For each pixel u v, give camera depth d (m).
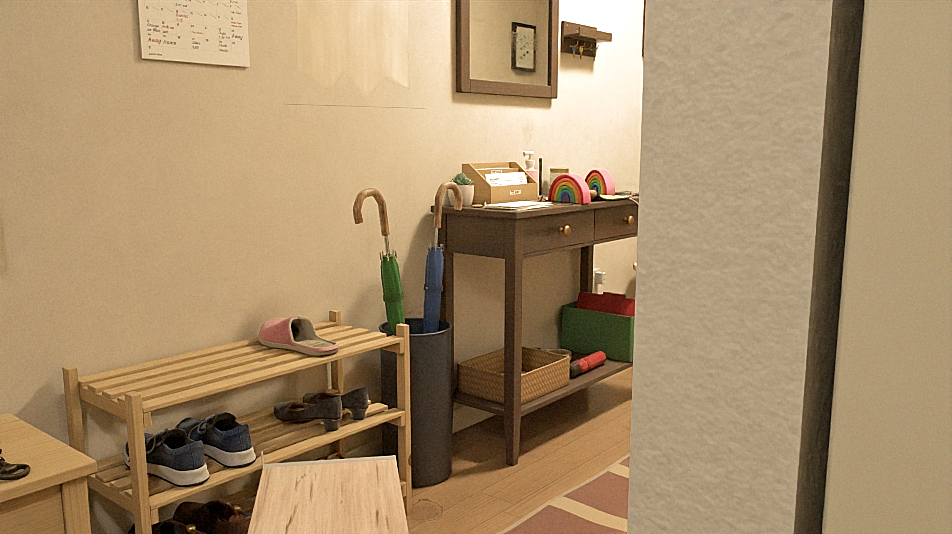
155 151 1.803
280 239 2.097
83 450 1.706
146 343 1.836
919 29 0.218
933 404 0.228
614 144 3.391
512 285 2.365
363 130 2.281
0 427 1.524
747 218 0.252
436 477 2.329
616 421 2.856
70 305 1.693
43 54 1.598
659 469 0.284
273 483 1.462
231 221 1.976
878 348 0.236
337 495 1.413
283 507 1.367
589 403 3.049
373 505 1.375
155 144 1.801
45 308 1.654
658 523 0.287
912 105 0.222
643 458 0.288
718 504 0.271
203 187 1.906
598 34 3.042
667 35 0.261
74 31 1.639
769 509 0.260
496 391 2.536
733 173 0.253
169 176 1.836
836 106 0.242
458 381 2.637
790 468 0.254
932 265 0.224
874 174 0.230
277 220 2.083
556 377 2.660
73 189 1.672
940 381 0.226
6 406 1.616
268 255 2.073
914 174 0.224
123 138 1.742
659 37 0.263
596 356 2.919
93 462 1.365
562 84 3.038
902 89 0.223
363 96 2.267
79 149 1.672
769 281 0.250
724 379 0.264
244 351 1.918
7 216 1.579
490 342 2.861
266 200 2.050
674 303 0.272
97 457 1.775
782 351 0.250
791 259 0.245
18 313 1.614
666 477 0.283
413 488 2.308
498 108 2.750
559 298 3.186
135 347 1.817
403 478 2.129
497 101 2.742
